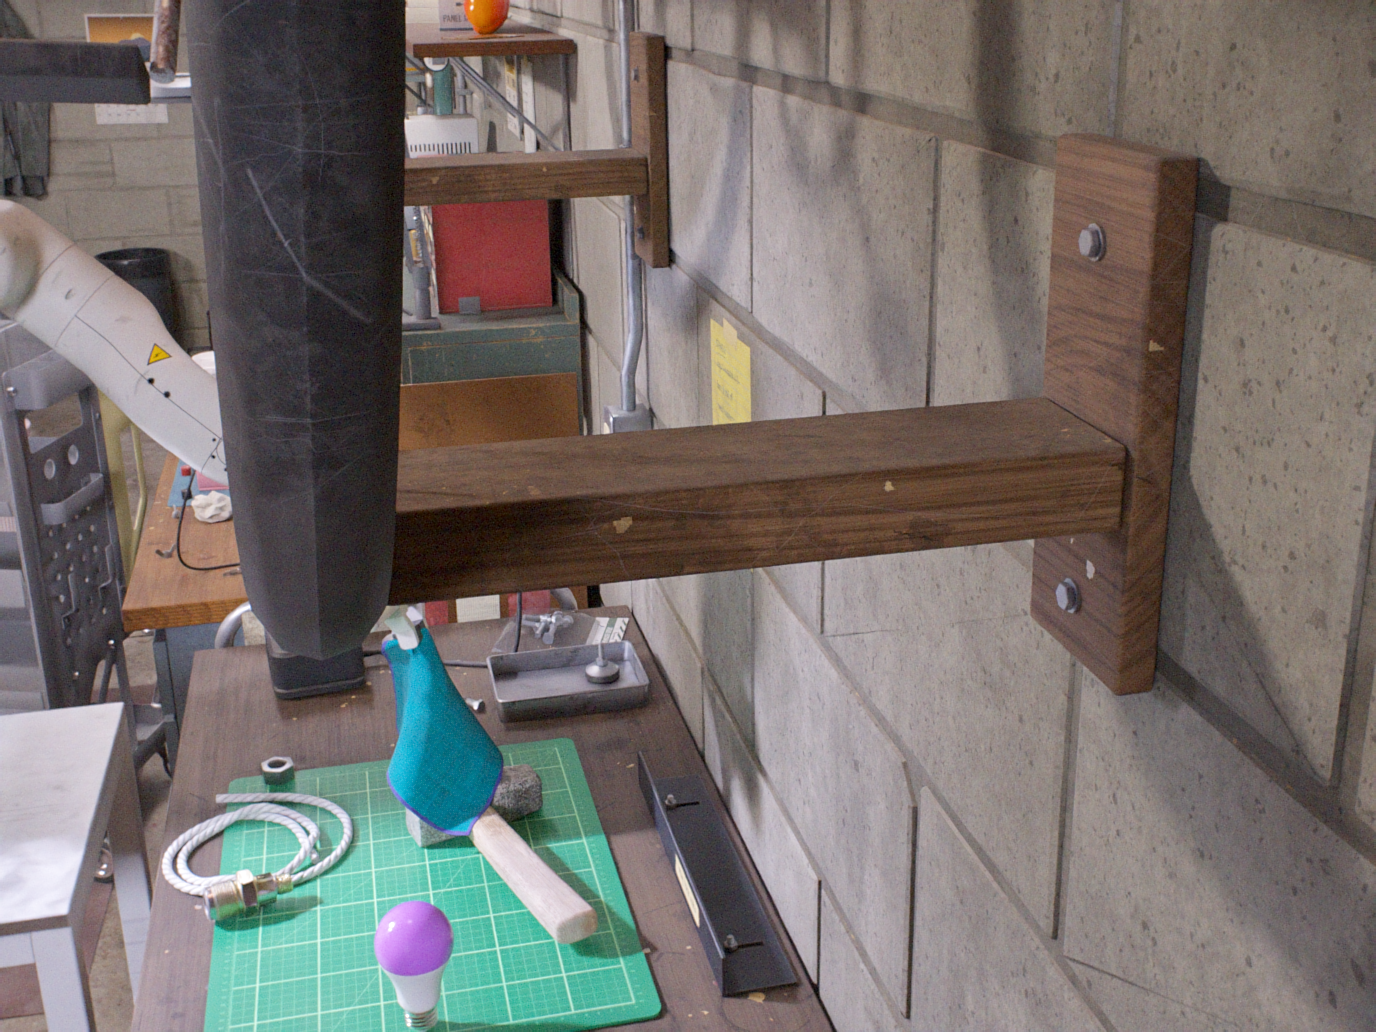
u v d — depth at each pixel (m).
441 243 2.205
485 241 2.218
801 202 1.133
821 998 1.274
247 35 0.277
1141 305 0.620
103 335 1.329
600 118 1.934
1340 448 0.536
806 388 1.161
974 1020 0.934
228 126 0.289
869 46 0.962
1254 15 0.563
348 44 0.282
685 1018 1.247
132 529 3.035
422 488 0.603
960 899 0.939
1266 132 0.562
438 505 0.584
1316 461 0.550
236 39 0.278
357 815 1.543
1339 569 0.543
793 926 1.343
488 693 1.800
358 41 0.282
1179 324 0.622
